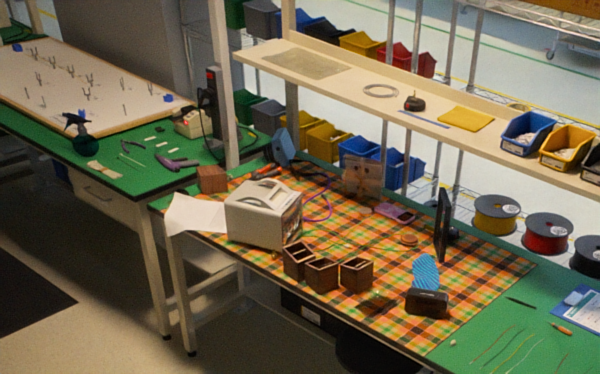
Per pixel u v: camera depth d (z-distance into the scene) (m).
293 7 2.677
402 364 2.446
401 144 4.923
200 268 3.321
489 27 7.032
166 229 2.581
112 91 3.283
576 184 2.020
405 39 6.585
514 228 2.988
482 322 2.247
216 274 3.614
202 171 2.683
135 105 3.192
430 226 2.620
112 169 2.805
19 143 4.082
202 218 2.585
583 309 2.332
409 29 6.808
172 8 3.272
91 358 3.081
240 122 3.526
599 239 2.800
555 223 2.871
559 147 2.166
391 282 2.374
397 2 7.432
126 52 3.563
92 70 3.443
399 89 2.458
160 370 3.056
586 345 2.197
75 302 3.354
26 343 3.122
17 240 3.702
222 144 3.002
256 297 3.178
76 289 3.434
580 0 2.173
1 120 3.036
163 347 3.168
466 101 2.385
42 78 3.321
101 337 3.188
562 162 2.048
